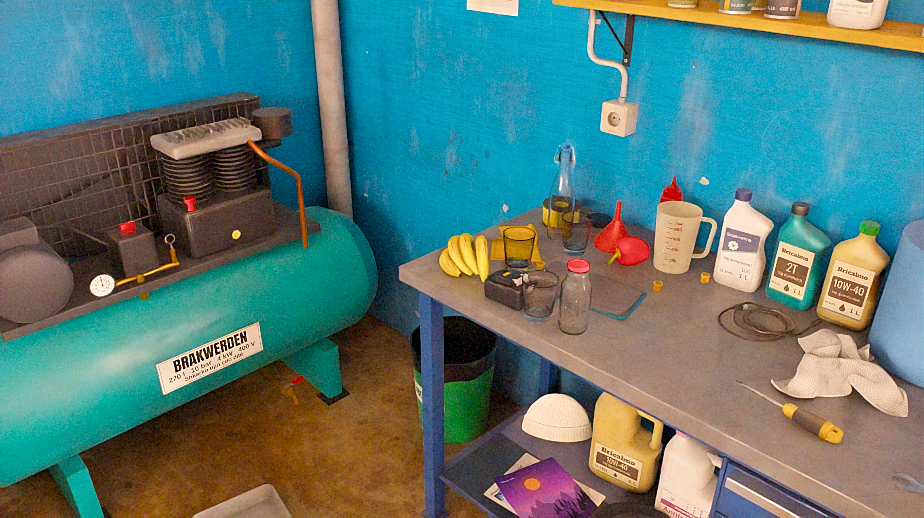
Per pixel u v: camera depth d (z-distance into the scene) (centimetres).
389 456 234.5
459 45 221.3
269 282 224.9
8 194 189.9
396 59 245.5
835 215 154.7
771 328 146.8
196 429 245.4
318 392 265.2
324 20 249.3
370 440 241.5
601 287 160.0
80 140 199.0
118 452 234.3
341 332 302.8
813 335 139.9
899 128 139.7
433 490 203.4
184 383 208.1
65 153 206.2
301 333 237.0
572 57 191.9
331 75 258.6
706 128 170.3
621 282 164.6
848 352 131.3
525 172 218.7
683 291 160.9
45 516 208.6
